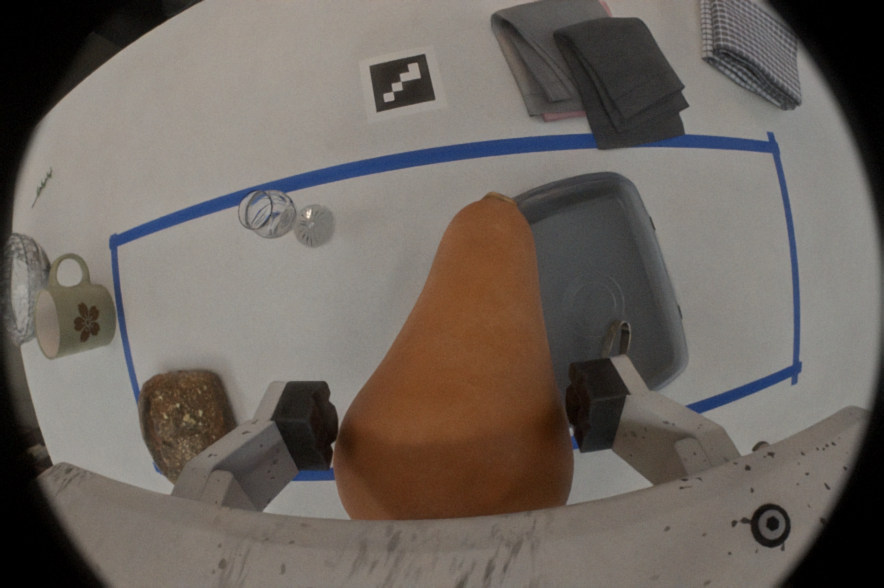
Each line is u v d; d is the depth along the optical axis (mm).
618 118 377
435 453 81
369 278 417
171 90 408
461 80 395
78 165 424
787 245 389
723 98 378
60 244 436
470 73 394
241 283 424
